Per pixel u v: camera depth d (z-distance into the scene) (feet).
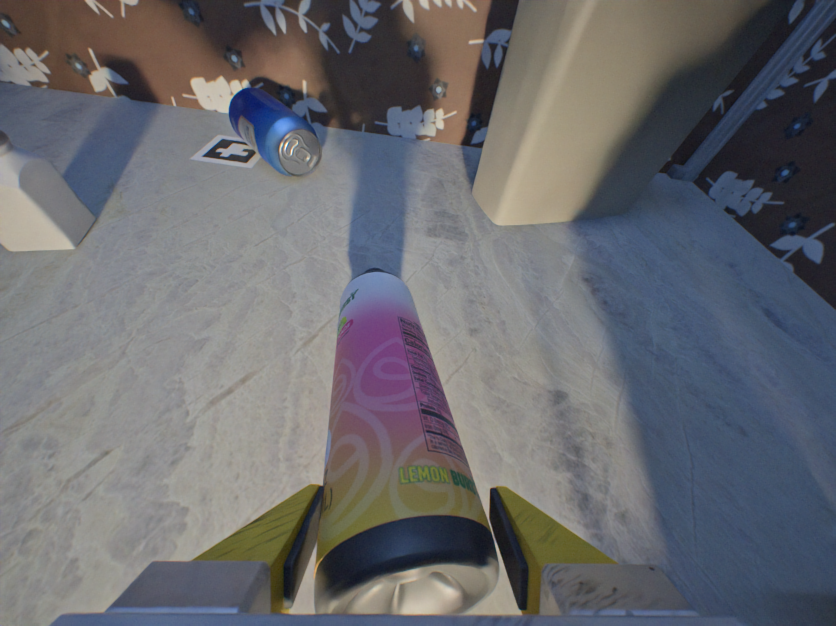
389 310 0.544
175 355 0.687
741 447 0.712
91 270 0.807
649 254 1.178
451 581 0.307
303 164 1.165
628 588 0.188
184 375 0.660
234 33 1.284
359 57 1.338
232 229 0.977
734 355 0.895
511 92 0.938
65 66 1.383
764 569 0.563
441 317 0.851
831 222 1.128
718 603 0.523
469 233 1.121
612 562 0.220
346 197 1.173
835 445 0.746
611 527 0.576
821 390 0.851
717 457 0.690
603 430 0.697
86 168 1.088
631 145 1.032
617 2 0.693
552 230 1.202
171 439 0.580
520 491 0.596
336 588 0.233
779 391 0.831
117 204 0.986
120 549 0.475
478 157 1.548
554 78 0.802
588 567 0.202
